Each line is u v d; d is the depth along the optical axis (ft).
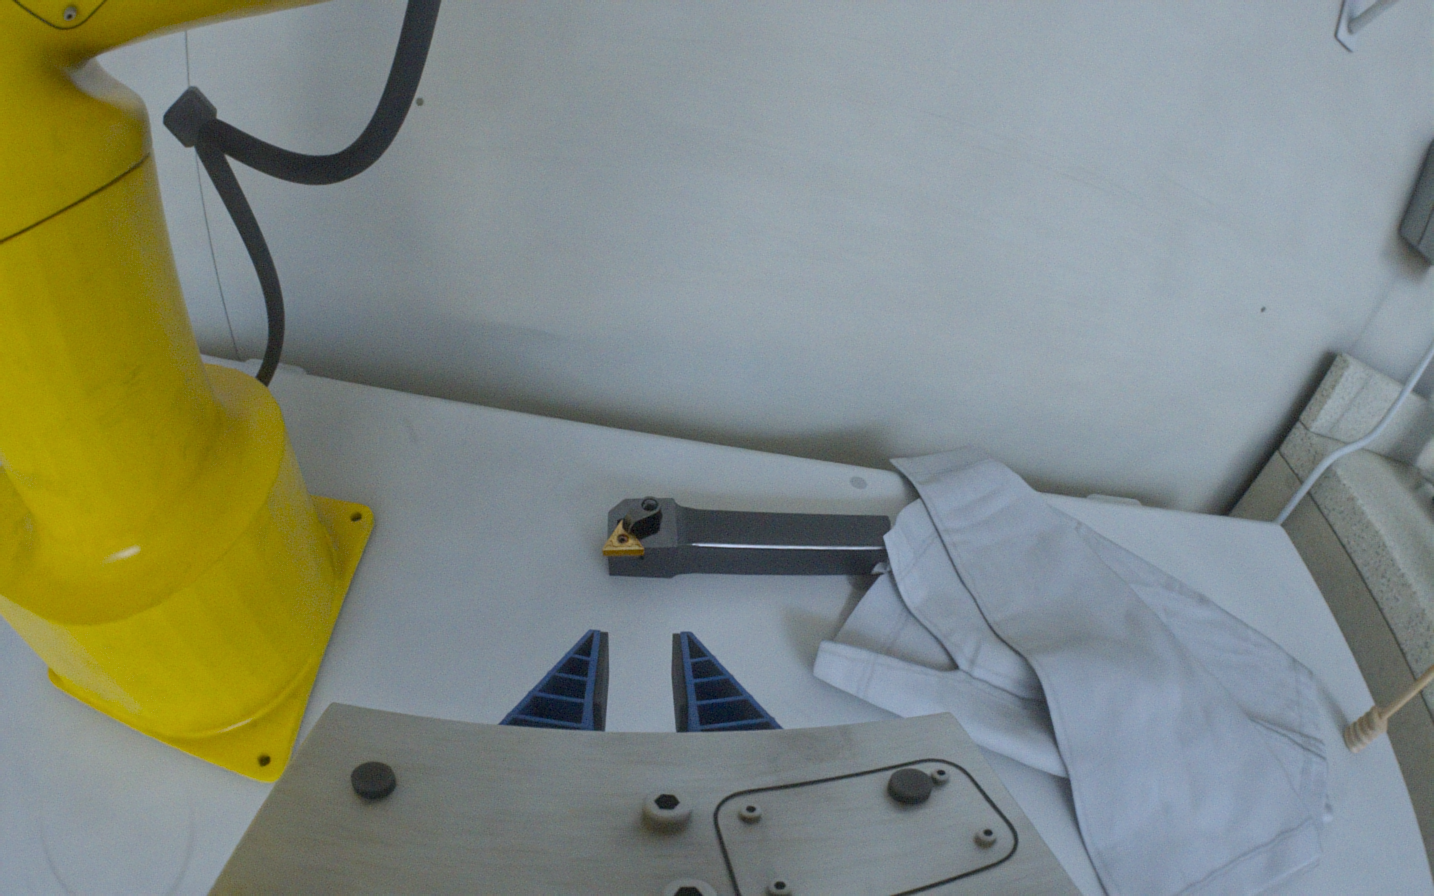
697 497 0.960
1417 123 0.750
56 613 0.323
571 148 1.091
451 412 1.011
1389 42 0.661
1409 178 0.847
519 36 0.956
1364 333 1.153
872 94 1.002
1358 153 0.862
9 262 0.223
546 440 1.001
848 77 0.987
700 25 0.944
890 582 0.856
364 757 0.219
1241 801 0.542
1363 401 1.171
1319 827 0.484
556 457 0.975
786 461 1.060
